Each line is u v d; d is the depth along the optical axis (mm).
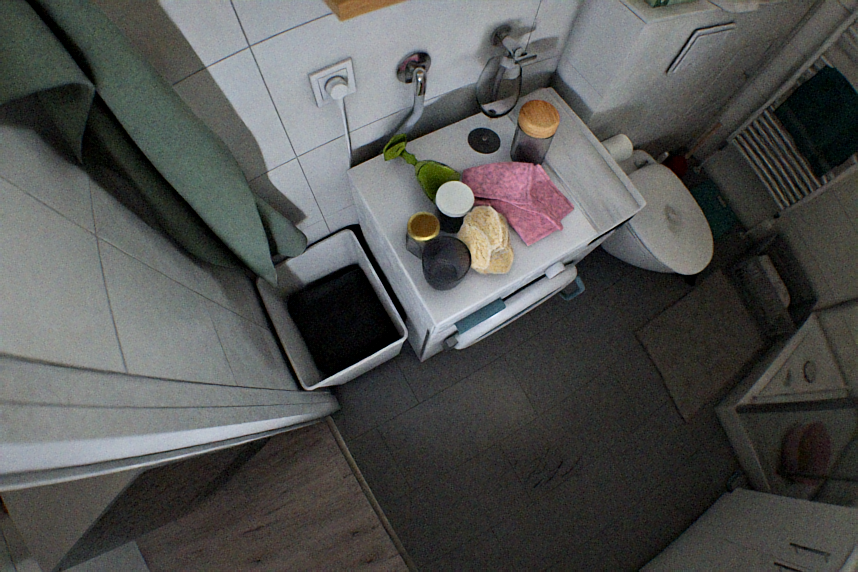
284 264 1137
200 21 405
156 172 476
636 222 1217
